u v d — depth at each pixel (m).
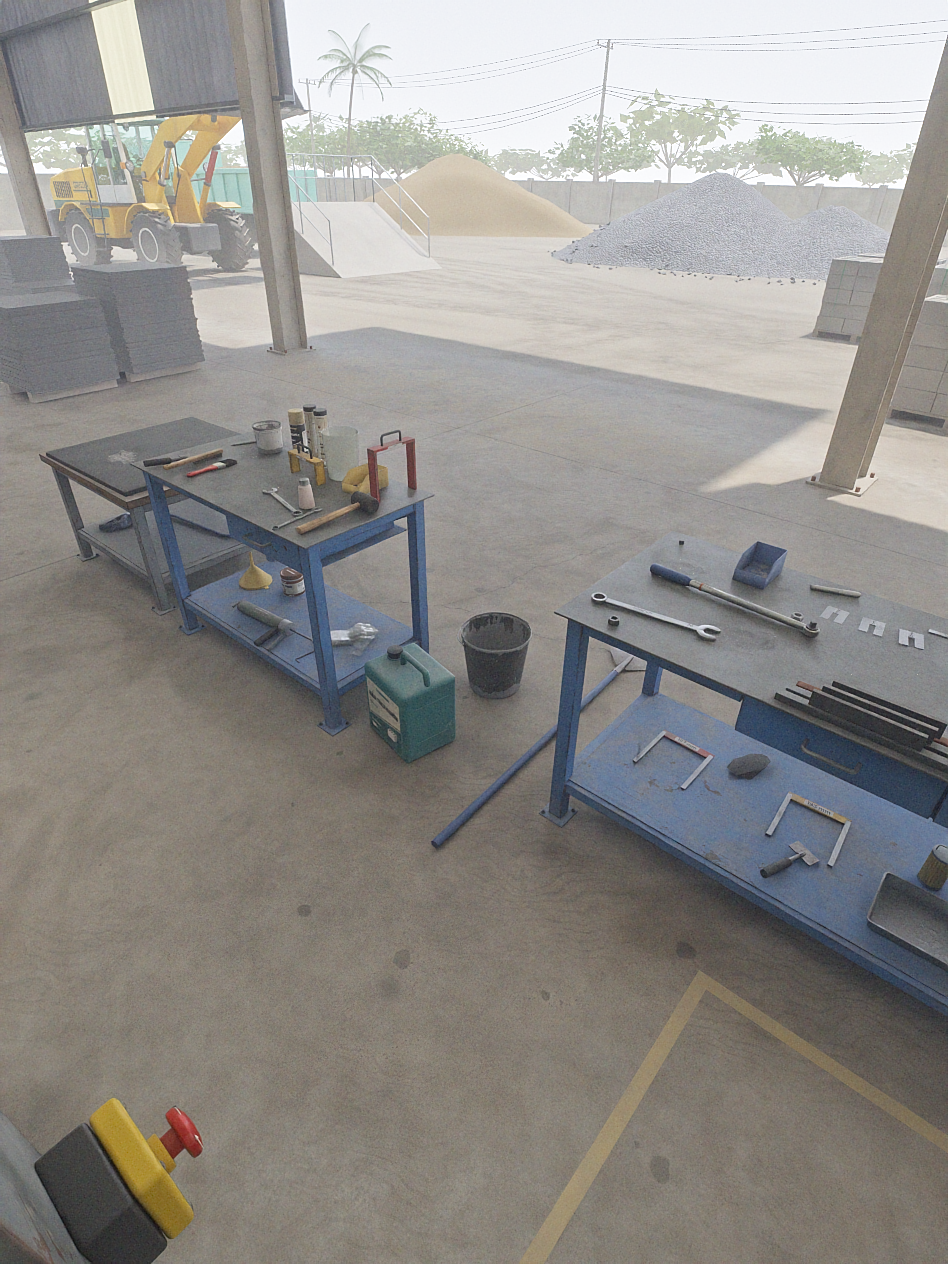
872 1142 1.556
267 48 7.173
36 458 5.312
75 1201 0.427
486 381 7.562
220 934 1.976
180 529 3.834
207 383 7.333
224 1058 1.692
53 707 2.810
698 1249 1.393
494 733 2.723
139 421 6.153
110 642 3.211
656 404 6.880
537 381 7.600
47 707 2.809
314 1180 1.484
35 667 3.038
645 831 2.100
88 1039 1.721
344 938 1.973
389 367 8.069
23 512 4.447
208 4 7.603
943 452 5.789
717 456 5.576
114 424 6.071
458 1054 1.712
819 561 4.028
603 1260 1.377
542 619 3.441
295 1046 1.721
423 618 2.903
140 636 3.258
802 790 2.240
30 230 11.888
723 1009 1.815
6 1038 1.717
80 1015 1.771
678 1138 1.562
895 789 1.498
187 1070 1.667
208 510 4.059
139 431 3.848
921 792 1.462
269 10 6.958
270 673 3.030
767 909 1.905
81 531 3.806
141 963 1.896
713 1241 1.404
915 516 4.619
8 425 6.022
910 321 4.584
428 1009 1.806
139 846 2.232
